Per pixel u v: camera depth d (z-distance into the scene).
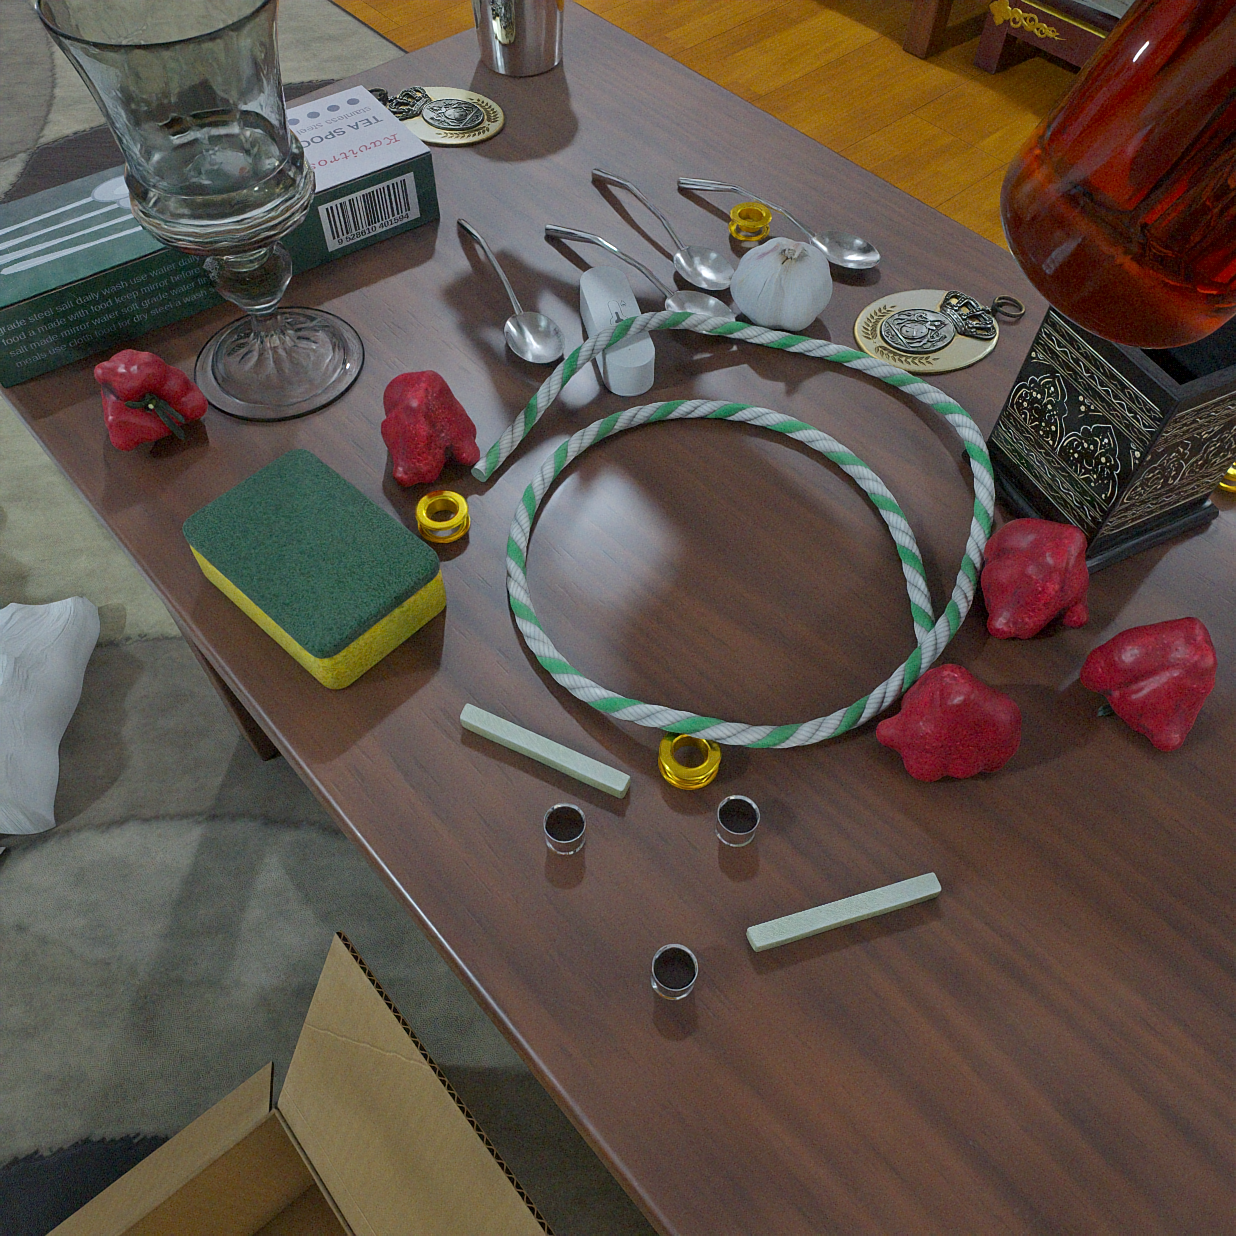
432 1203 0.523
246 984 0.888
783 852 0.383
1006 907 0.373
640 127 0.656
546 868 0.378
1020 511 0.471
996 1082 0.339
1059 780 0.402
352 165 0.555
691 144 0.646
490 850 0.382
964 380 0.529
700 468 0.492
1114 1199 0.321
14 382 0.516
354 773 0.399
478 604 0.445
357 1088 0.552
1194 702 0.393
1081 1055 0.344
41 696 0.987
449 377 0.524
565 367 0.500
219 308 0.552
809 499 0.482
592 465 0.492
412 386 0.457
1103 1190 0.322
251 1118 0.654
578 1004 0.351
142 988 0.885
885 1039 0.346
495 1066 0.854
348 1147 0.578
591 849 0.383
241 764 1.006
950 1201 0.320
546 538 0.466
